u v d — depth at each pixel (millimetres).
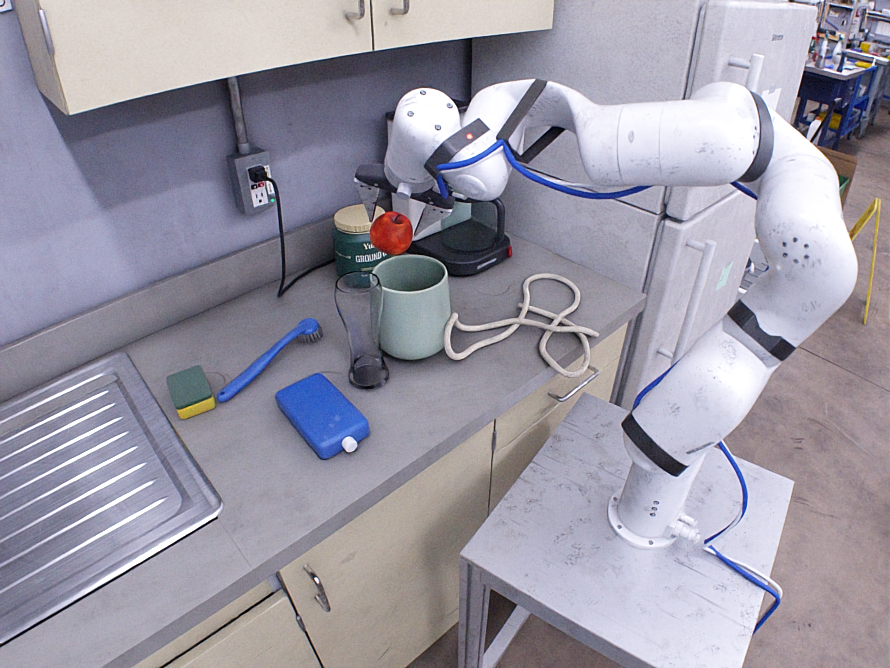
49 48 525
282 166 1147
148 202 978
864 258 3276
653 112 503
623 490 853
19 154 781
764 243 493
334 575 872
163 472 801
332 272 1274
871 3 6694
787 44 1111
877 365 2400
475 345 1037
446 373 990
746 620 725
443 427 883
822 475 1889
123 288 1015
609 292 1209
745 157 473
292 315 1134
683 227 1116
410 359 990
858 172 4675
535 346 1053
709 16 883
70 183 862
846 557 1606
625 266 1261
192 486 775
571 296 1195
